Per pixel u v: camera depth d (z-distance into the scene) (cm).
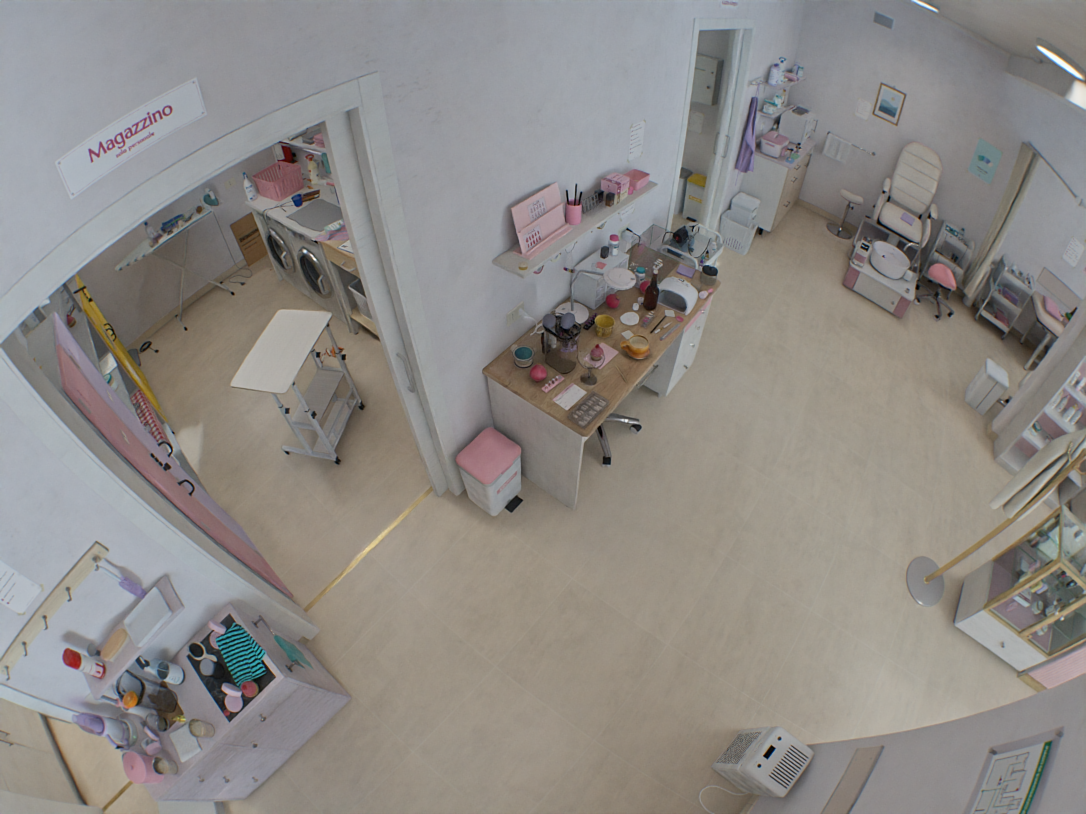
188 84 69.3
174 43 60.5
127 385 259.7
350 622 228.4
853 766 114.8
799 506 262.6
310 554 251.2
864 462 278.5
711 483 275.1
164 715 126.9
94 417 103.8
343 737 190.8
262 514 265.7
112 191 69.0
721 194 382.8
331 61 93.6
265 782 170.6
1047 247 280.7
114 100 57.6
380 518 265.8
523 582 243.2
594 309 253.6
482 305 203.9
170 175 78.2
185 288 387.2
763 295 380.9
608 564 248.0
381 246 148.0
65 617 94.0
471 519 265.5
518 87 147.7
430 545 256.1
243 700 136.5
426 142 133.7
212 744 123.9
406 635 225.4
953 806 56.5
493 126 150.7
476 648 221.9
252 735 144.2
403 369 193.8
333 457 281.0
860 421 299.0
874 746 113.6
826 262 417.6
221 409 316.5
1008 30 110.8
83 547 96.1
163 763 112.8
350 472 284.2
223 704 134.3
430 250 162.4
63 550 89.7
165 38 58.0
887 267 355.3
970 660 186.1
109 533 103.4
